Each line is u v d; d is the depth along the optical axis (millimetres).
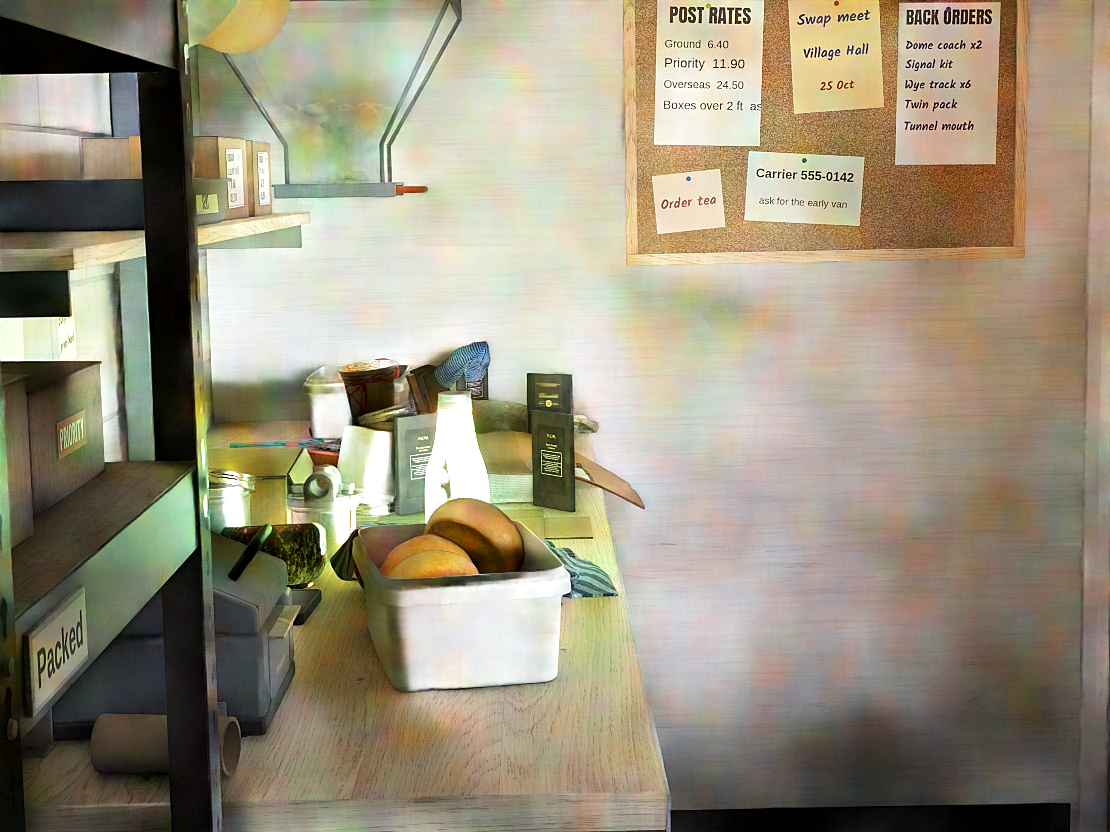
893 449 3626
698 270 3579
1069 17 3528
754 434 3619
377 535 1883
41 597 879
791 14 3510
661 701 3683
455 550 1800
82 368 1197
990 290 3590
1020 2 3508
